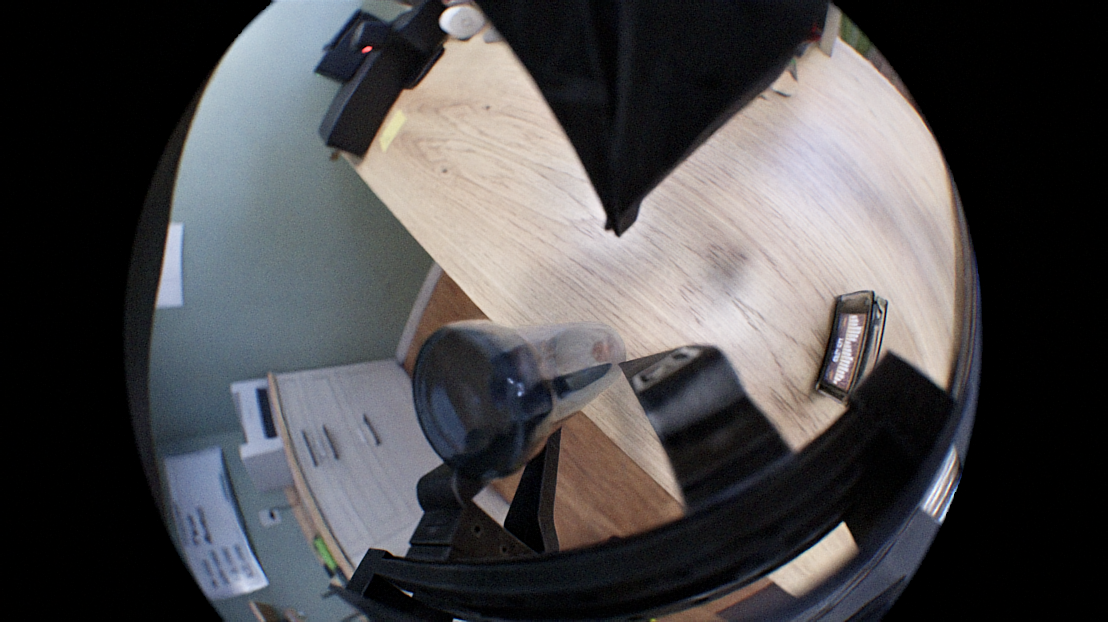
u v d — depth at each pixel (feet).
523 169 0.732
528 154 0.721
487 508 3.518
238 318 1.658
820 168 0.343
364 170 1.289
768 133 0.402
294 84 0.771
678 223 0.554
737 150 0.457
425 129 0.970
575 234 0.672
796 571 0.363
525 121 0.720
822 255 0.387
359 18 0.531
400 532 2.369
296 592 1.102
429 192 0.936
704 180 0.511
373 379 4.053
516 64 0.724
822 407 0.401
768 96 0.366
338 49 0.664
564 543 3.601
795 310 0.438
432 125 0.945
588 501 3.380
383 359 4.596
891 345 0.274
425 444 3.797
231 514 1.030
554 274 0.706
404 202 1.023
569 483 3.500
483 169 0.803
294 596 1.019
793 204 0.409
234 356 1.749
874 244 0.286
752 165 0.445
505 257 0.774
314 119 1.273
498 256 0.785
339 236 2.498
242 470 1.709
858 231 0.313
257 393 2.095
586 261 0.664
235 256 1.316
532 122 0.708
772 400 0.472
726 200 0.493
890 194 0.203
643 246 0.597
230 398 1.806
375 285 3.469
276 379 2.488
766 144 0.413
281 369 2.636
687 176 0.529
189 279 0.742
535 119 0.703
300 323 2.641
